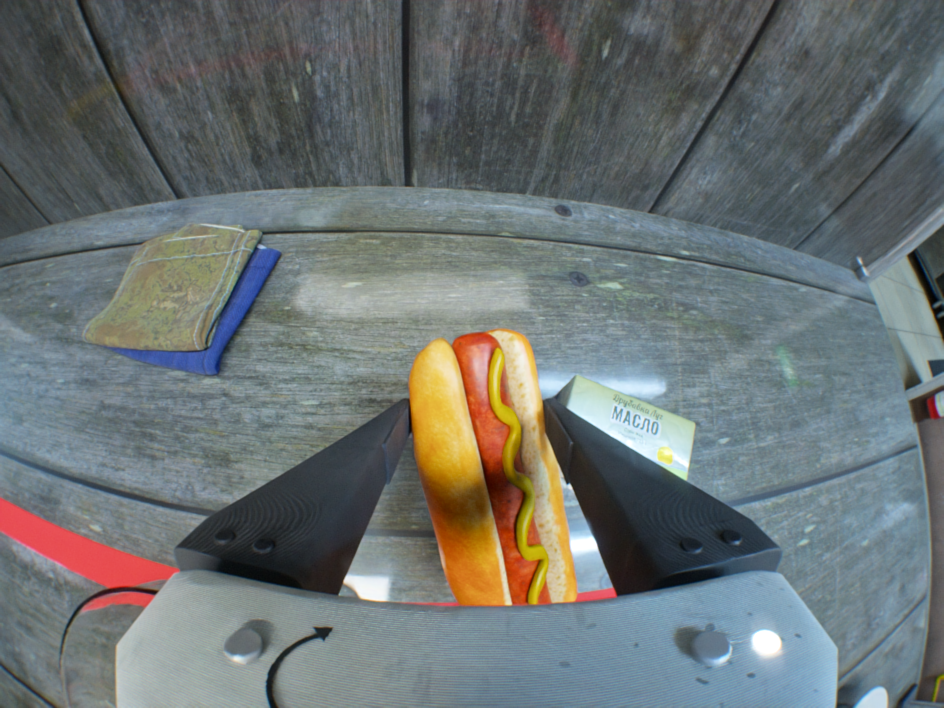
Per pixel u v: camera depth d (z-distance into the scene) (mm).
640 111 253
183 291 258
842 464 270
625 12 177
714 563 52
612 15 181
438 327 286
